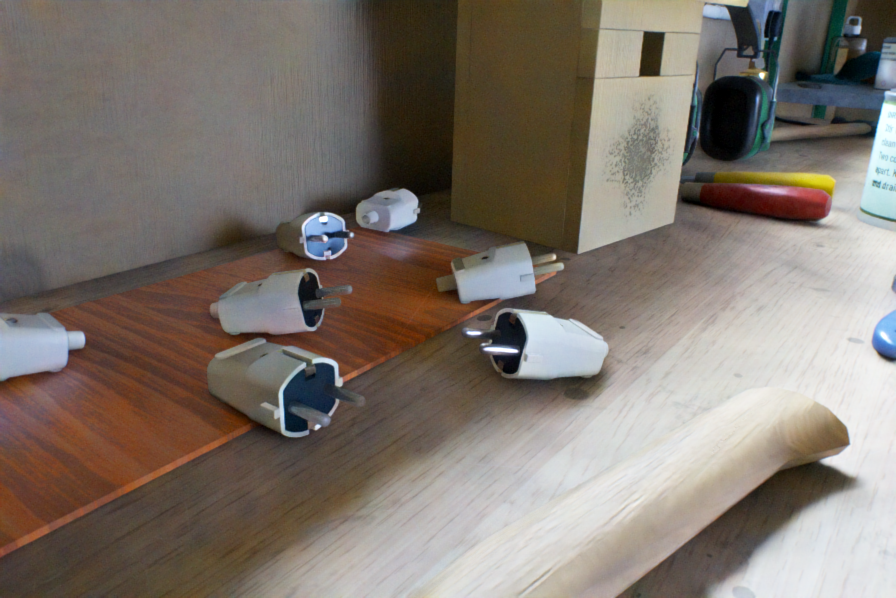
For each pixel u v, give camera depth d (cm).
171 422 28.8
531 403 31.9
